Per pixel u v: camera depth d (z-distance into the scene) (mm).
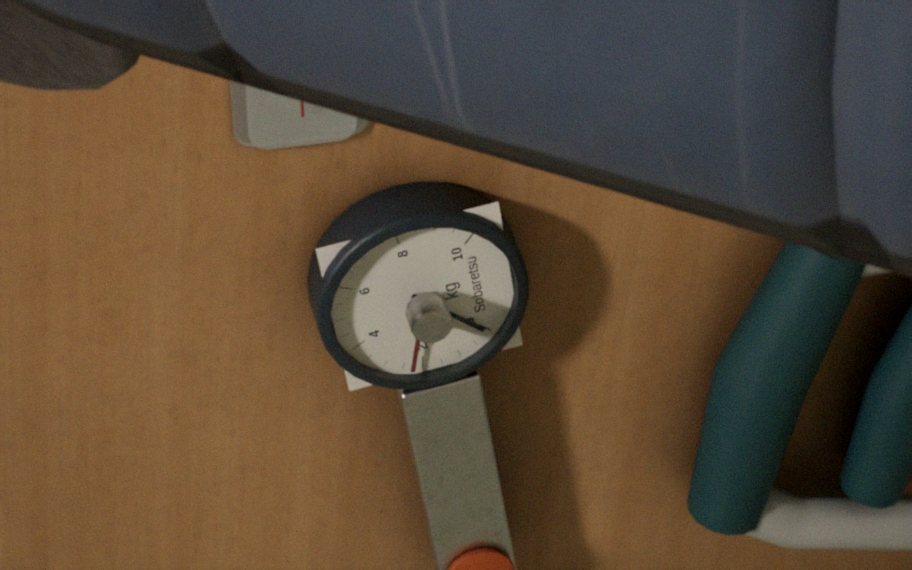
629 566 756
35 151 602
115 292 636
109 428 666
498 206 630
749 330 680
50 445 665
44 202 612
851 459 727
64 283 630
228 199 626
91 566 698
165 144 610
